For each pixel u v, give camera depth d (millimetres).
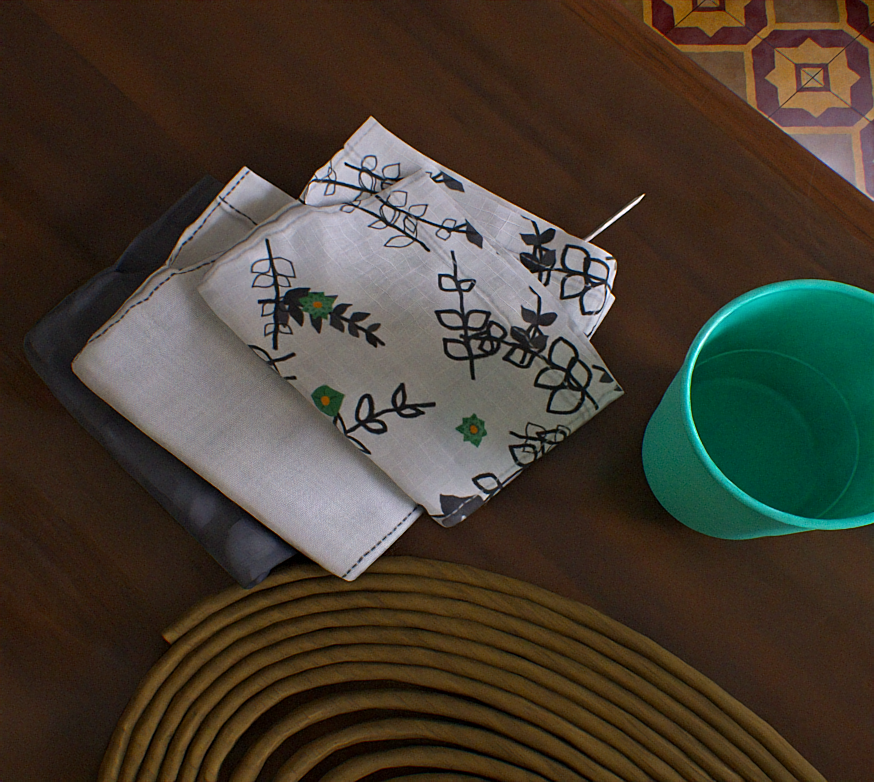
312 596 359
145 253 389
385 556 363
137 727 349
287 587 360
